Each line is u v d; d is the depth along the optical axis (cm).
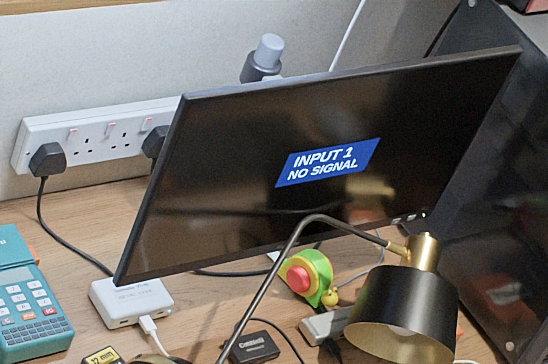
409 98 189.5
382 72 182.0
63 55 194.1
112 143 208.3
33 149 200.2
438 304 199.5
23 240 199.0
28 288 193.4
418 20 231.5
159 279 203.9
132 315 197.7
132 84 205.8
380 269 203.2
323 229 202.3
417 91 189.3
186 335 201.7
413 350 210.6
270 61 196.1
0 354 186.0
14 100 195.4
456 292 203.5
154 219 178.8
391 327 204.1
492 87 198.6
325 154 188.5
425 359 209.3
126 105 207.5
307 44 220.6
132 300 199.1
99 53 197.5
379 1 222.4
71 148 204.3
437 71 188.4
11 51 188.4
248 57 197.4
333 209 199.8
